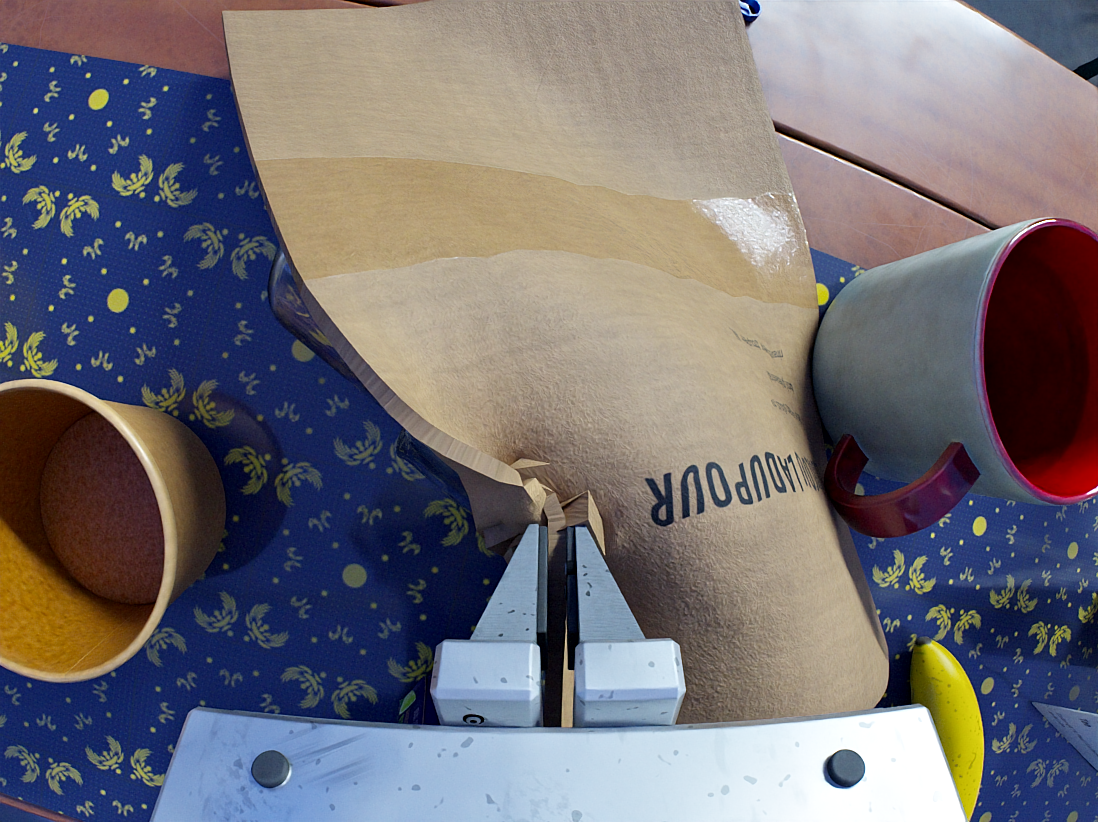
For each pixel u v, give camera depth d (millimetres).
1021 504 267
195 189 221
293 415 226
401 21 226
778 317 231
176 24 221
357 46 213
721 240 234
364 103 193
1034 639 269
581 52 237
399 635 231
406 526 231
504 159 199
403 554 231
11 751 210
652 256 193
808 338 243
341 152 167
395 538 231
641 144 239
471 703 103
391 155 174
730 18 240
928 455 188
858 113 257
